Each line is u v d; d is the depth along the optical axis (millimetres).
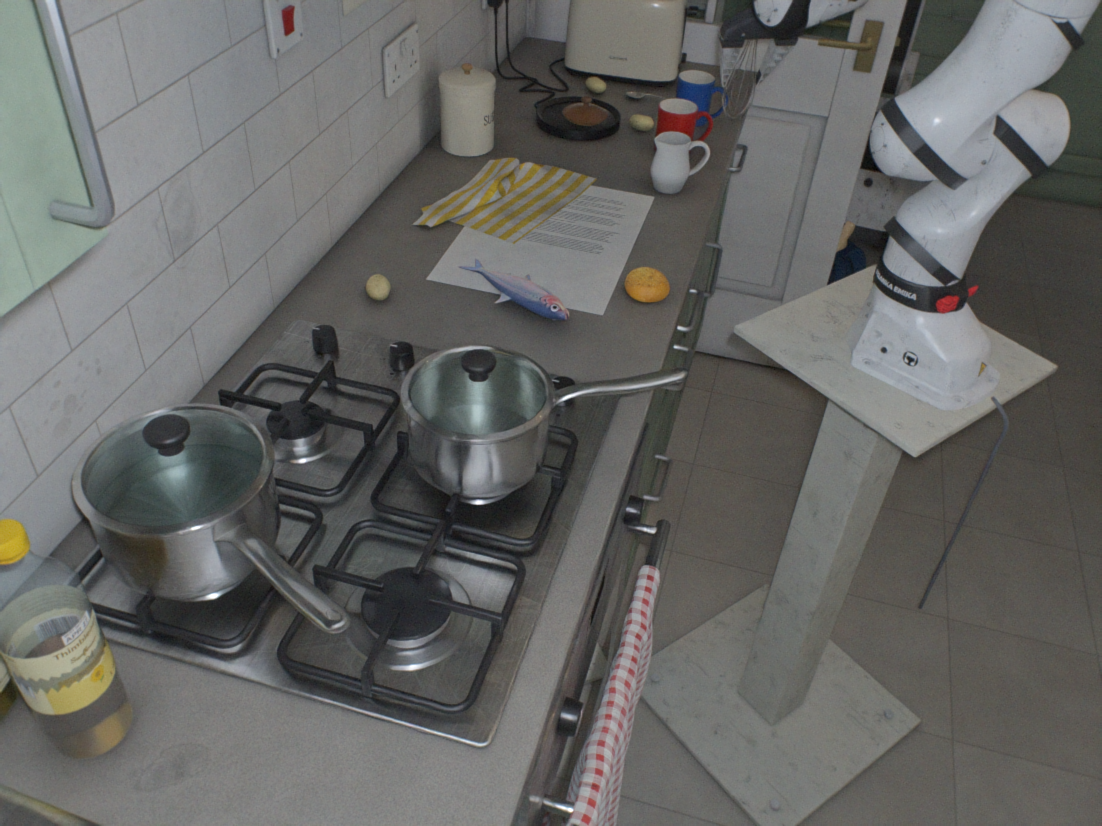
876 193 3373
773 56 1625
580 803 1088
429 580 1052
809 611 1755
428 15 1808
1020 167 1207
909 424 1302
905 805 1889
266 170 1365
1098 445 2756
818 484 1612
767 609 1856
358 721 953
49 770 897
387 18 1639
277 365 1339
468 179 1839
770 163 2557
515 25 2344
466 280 1568
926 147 1161
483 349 1110
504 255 1634
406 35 1710
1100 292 3395
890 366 1382
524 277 1584
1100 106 3612
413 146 1879
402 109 1787
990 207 1239
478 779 913
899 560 2379
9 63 490
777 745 1960
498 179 1783
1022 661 2167
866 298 1537
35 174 523
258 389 1323
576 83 2229
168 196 1158
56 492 1079
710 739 1963
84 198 564
